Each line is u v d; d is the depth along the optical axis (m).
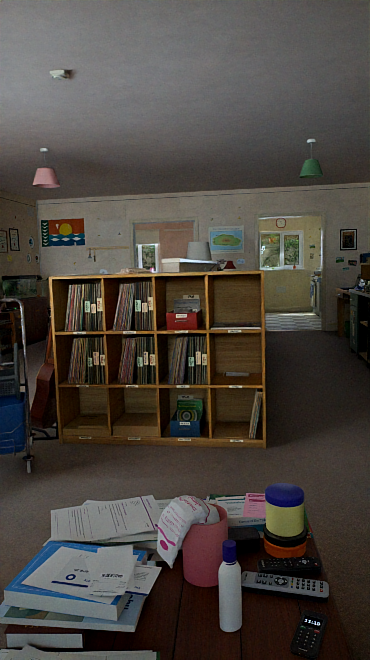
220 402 3.657
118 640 0.998
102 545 1.291
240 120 4.685
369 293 5.541
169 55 3.208
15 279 8.465
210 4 2.601
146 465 3.049
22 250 8.853
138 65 3.351
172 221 9.118
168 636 1.005
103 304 3.312
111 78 3.563
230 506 1.446
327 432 3.545
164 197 9.086
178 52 3.168
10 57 3.166
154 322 3.276
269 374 5.491
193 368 3.290
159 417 3.350
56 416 3.759
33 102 4.015
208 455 3.180
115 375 3.538
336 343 7.479
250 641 0.985
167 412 3.620
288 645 0.971
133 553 1.149
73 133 4.952
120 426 3.421
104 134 5.023
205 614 1.066
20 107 4.127
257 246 8.935
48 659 0.931
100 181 7.661
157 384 3.324
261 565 1.201
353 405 4.197
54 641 0.979
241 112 4.442
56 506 2.551
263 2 2.597
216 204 8.967
